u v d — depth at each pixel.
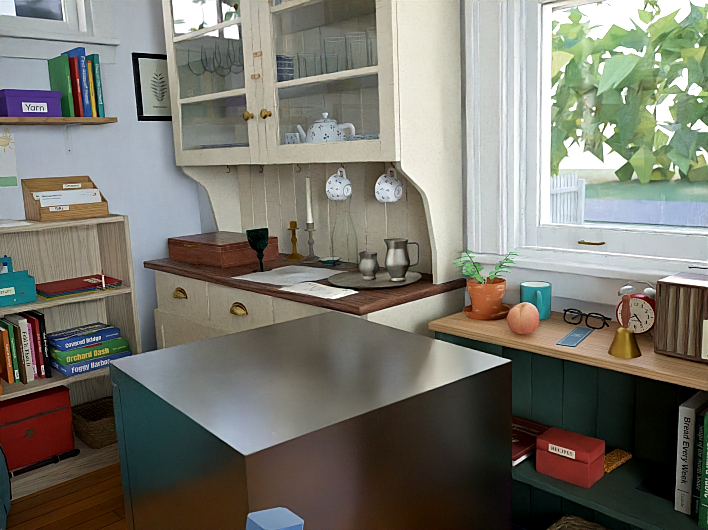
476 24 1.892
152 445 1.245
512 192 1.916
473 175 1.974
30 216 2.610
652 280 1.608
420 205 2.162
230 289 2.296
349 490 1.064
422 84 1.869
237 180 2.929
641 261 1.667
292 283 2.085
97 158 2.874
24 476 2.519
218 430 1.020
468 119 1.955
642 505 1.508
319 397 1.141
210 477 1.042
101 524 2.320
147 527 1.340
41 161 2.717
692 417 1.426
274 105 2.190
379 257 2.339
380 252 2.332
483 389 1.250
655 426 1.692
